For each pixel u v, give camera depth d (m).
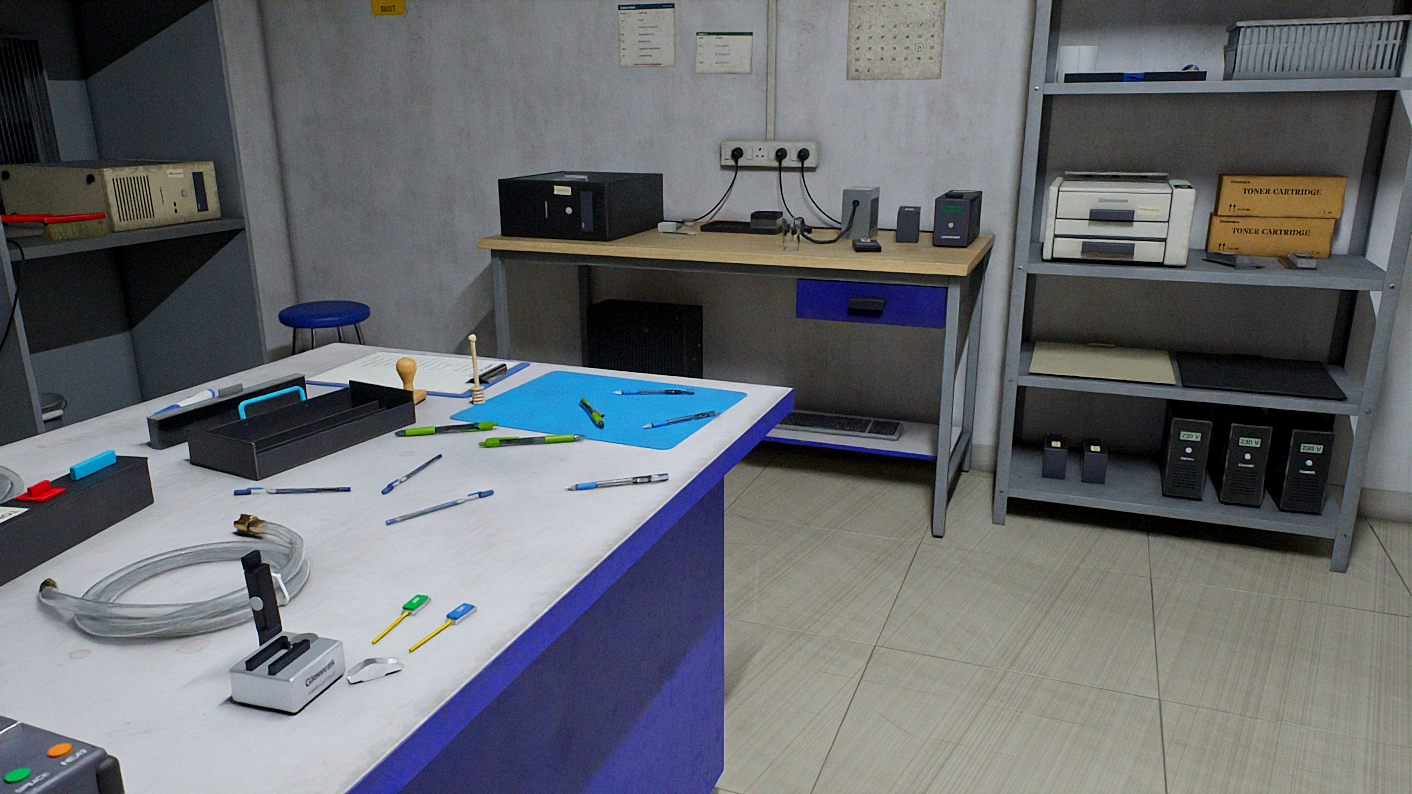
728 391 1.658
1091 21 2.980
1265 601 2.568
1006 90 3.111
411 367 1.570
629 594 1.354
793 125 3.372
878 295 2.803
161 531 1.136
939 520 2.913
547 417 1.526
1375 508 3.057
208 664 0.870
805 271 2.860
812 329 3.540
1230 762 1.952
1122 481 3.028
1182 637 2.397
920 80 3.192
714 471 1.353
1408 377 2.939
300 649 0.817
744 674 2.243
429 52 3.786
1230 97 2.908
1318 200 2.801
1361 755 1.976
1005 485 2.980
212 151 3.233
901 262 2.712
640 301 3.642
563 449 1.392
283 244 4.226
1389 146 2.808
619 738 1.372
